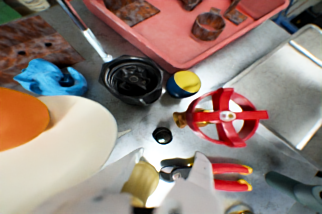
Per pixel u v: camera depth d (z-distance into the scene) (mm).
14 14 717
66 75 151
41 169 68
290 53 219
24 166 68
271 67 206
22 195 65
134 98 91
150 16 192
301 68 215
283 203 161
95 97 159
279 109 189
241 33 159
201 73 189
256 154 171
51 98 78
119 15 183
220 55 202
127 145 151
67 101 79
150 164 147
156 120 163
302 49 220
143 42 137
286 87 200
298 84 205
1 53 152
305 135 185
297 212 706
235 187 142
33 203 65
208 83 186
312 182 786
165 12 201
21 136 53
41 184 67
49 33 165
